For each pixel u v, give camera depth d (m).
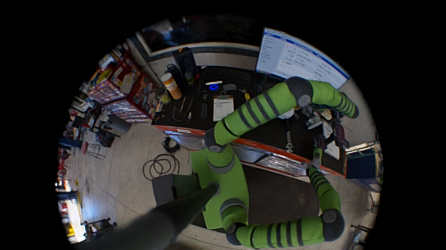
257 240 0.337
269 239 0.304
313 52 0.229
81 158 2.211
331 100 0.177
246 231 0.392
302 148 0.635
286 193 1.636
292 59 0.375
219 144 0.464
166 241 0.092
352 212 1.412
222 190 0.671
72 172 2.321
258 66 0.558
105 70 0.434
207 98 0.706
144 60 0.742
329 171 0.653
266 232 0.327
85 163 2.141
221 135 0.414
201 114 0.675
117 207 1.880
